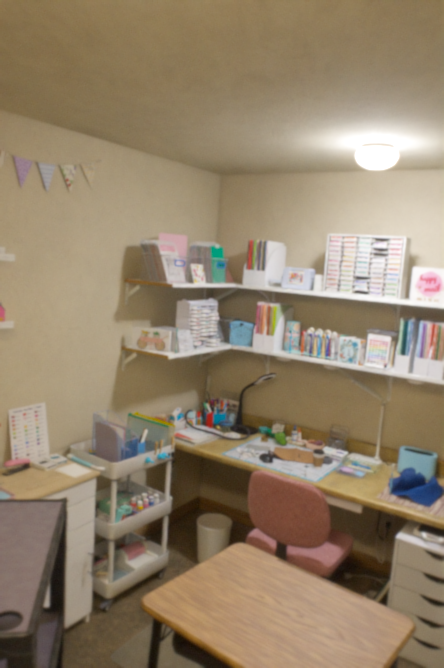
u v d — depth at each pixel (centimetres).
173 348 313.8
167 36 147.3
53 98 215.8
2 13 138.6
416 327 302.0
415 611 259.1
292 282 335.3
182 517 396.0
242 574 175.0
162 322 351.0
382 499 275.7
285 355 334.6
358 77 168.6
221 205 385.3
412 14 124.2
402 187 317.0
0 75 190.2
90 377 304.5
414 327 298.3
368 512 341.7
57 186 269.4
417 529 266.1
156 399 355.8
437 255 309.1
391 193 320.6
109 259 305.2
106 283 305.6
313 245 349.7
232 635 145.6
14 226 252.1
